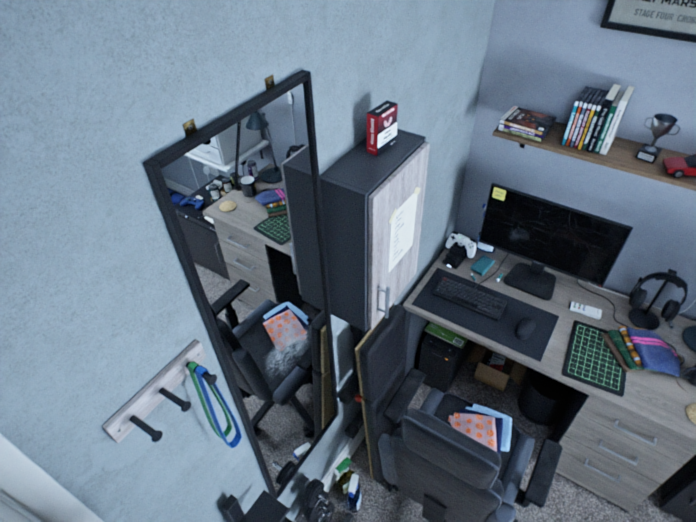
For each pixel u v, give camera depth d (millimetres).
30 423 728
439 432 1129
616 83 1664
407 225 1363
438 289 2120
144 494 1046
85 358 770
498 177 2155
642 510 2152
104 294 754
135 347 855
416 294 2137
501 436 1893
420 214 1426
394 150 1231
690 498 1972
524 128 1760
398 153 1220
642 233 1936
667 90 1592
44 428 753
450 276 2207
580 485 2237
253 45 822
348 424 2174
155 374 928
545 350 1905
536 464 1677
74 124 614
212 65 764
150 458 1015
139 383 899
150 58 668
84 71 599
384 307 1470
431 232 2140
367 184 1126
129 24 625
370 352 1589
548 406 2324
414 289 2159
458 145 1996
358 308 1401
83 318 737
